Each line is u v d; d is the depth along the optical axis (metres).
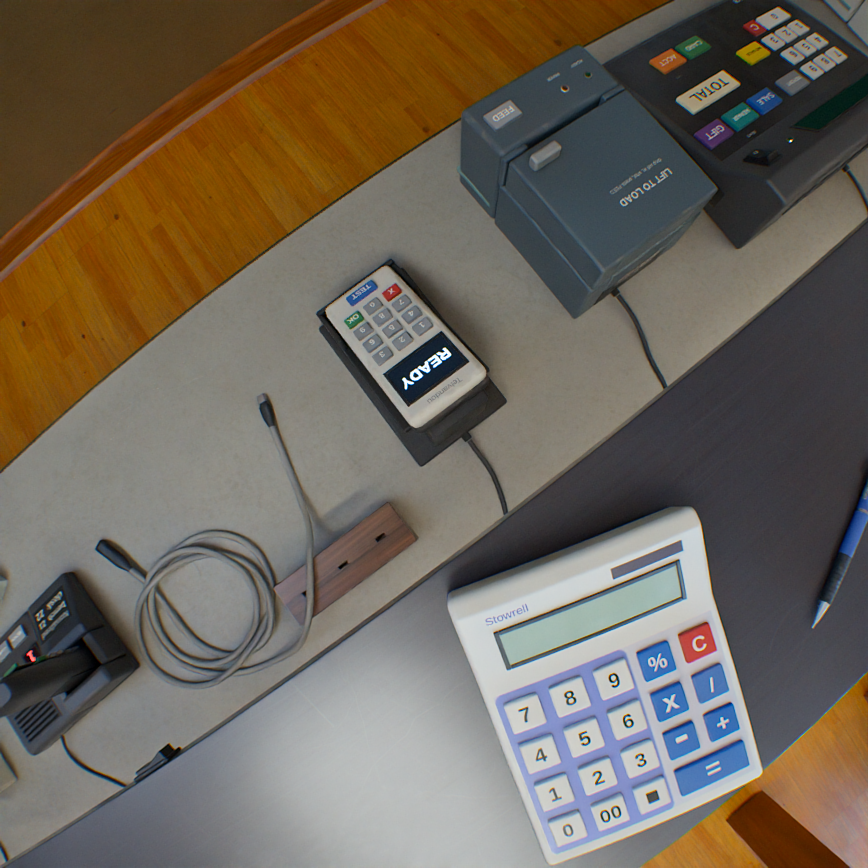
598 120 0.494
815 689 0.352
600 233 0.482
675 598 0.335
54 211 1.499
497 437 0.596
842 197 0.619
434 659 0.361
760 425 0.373
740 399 0.375
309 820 0.350
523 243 0.583
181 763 0.355
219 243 1.529
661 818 0.330
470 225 0.621
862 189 0.620
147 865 0.346
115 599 0.584
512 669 0.336
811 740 1.356
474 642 0.327
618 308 0.608
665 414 0.374
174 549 0.582
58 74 1.155
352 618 0.579
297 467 0.596
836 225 0.615
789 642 0.356
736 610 0.360
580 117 0.496
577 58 0.502
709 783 0.327
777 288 0.608
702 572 0.334
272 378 0.607
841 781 1.338
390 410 0.532
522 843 0.346
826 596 0.351
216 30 1.366
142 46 1.257
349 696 0.359
